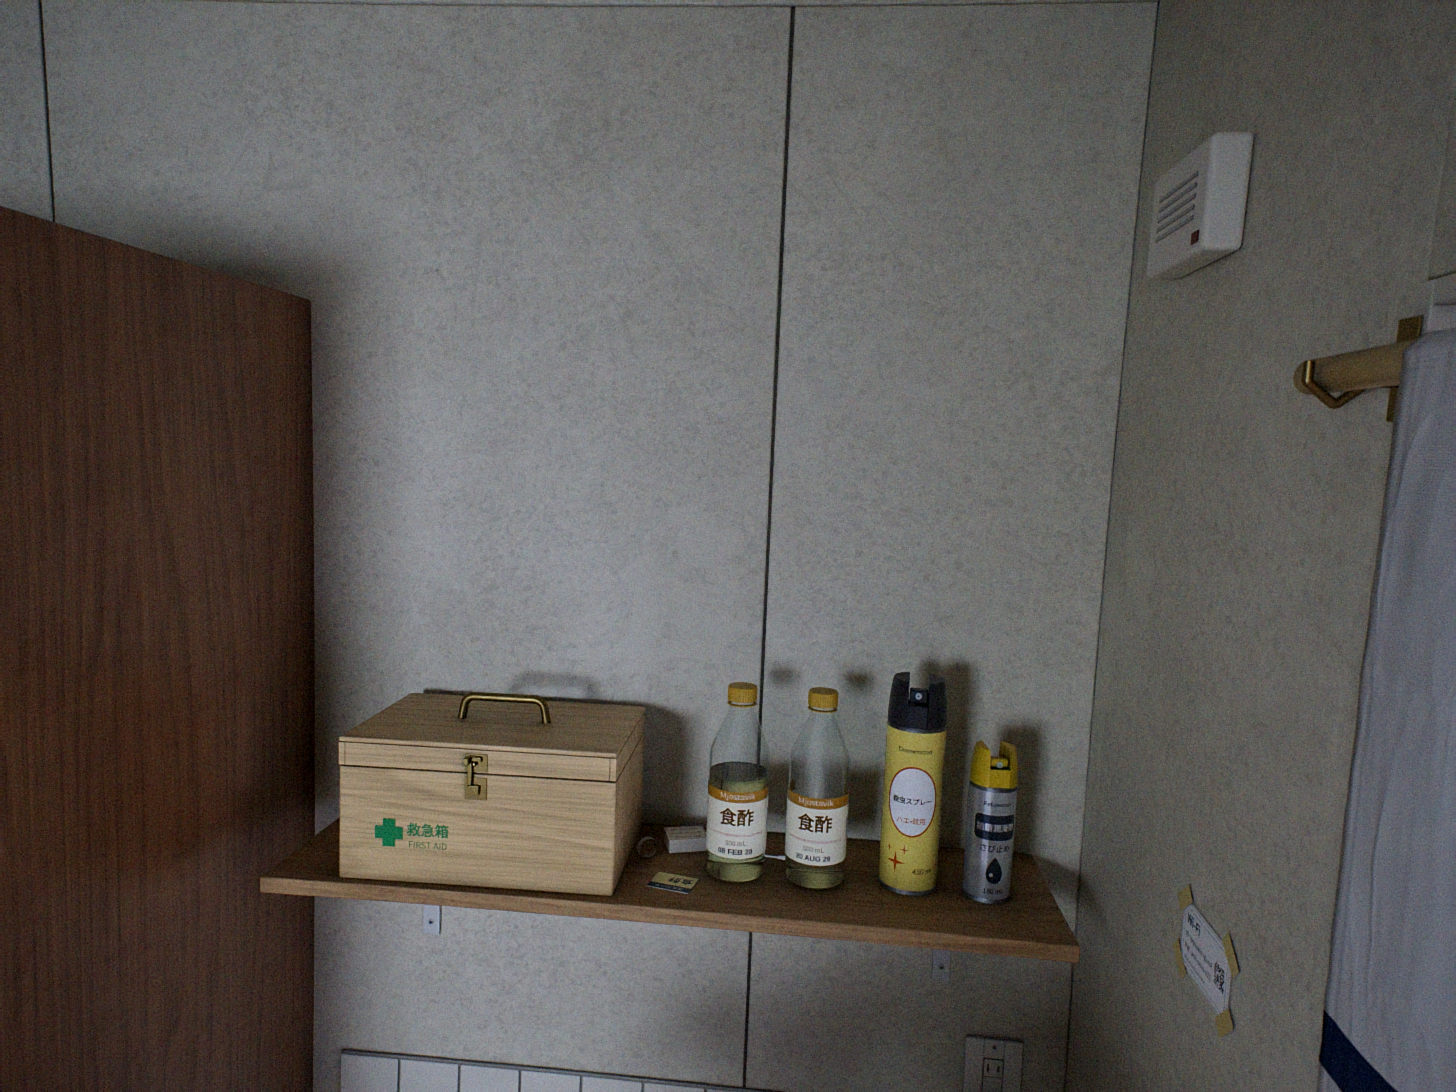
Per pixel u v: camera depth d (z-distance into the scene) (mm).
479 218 1153
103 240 848
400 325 1176
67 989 855
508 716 1109
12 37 1185
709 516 1165
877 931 969
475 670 1215
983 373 1115
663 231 1133
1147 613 978
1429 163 564
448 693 1222
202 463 991
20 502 774
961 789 1170
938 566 1144
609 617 1191
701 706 1191
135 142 1184
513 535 1191
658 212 1131
